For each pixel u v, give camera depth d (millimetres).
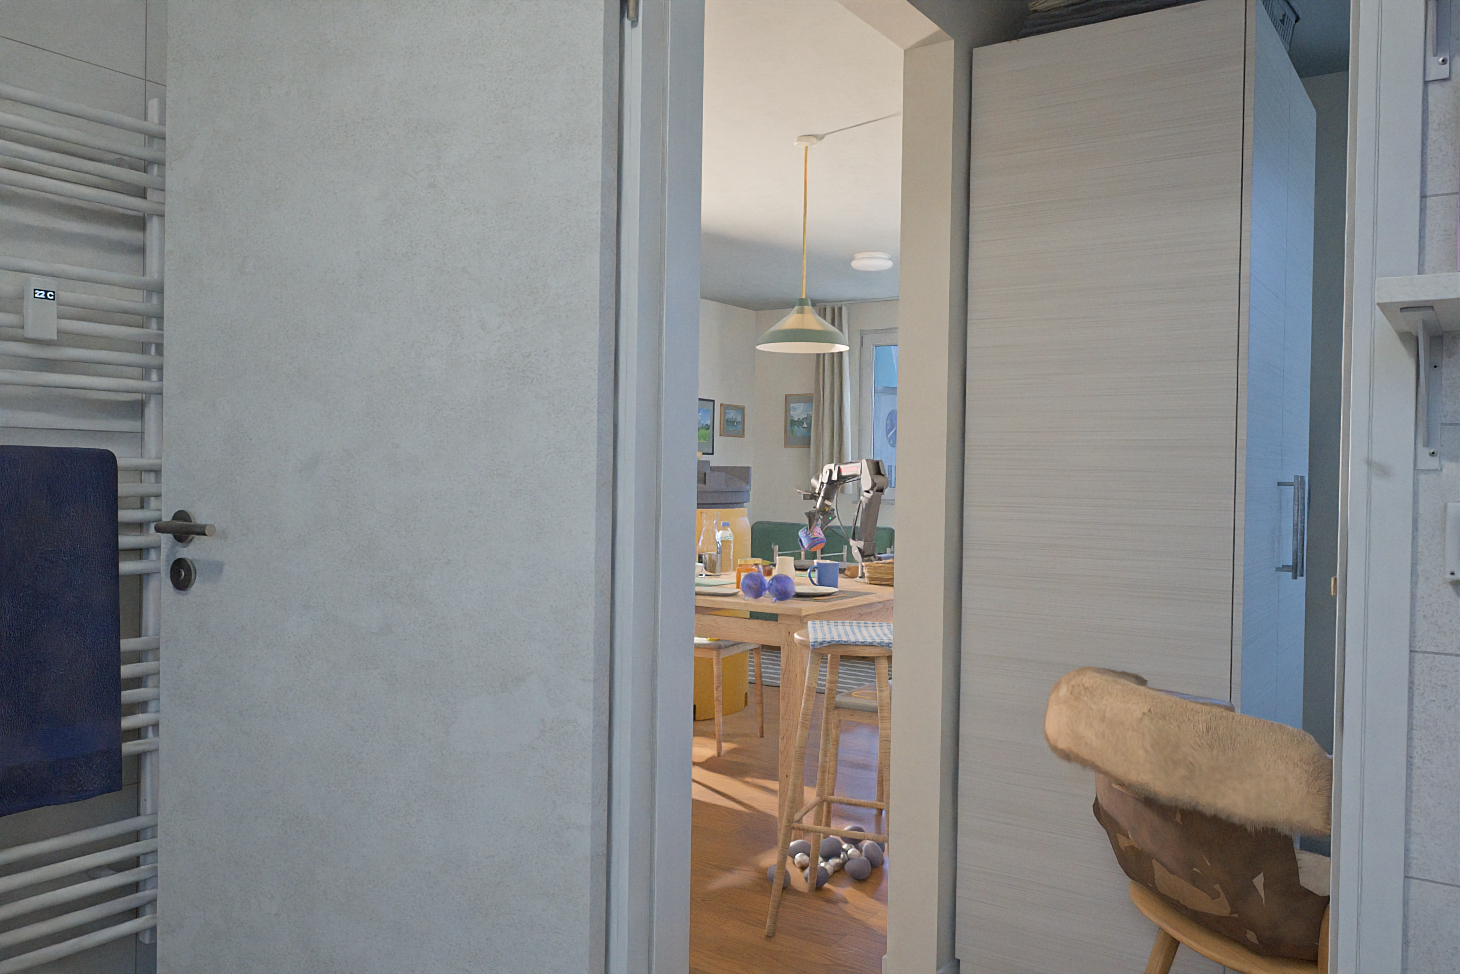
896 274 6987
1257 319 2279
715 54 3372
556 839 1477
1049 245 2427
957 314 2521
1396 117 1002
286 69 1686
